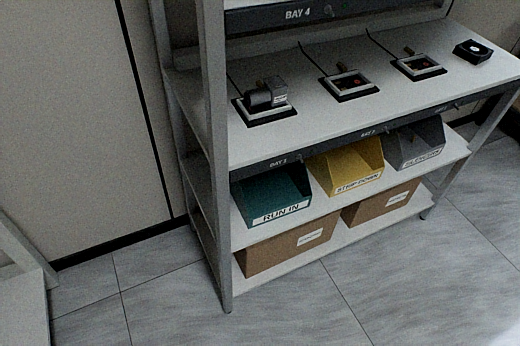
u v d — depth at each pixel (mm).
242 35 981
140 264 1353
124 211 1264
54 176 1019
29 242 1114
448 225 1593
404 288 1373
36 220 1103
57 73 821
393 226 1566
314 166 1091
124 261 1356
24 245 1065
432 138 1235
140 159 1127
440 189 1444
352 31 1044
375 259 1448
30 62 778
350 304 1313
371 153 1132
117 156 1075
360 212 1302
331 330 1245
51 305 1226
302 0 488
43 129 902
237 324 1233
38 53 772
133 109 985
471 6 1365
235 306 1274
